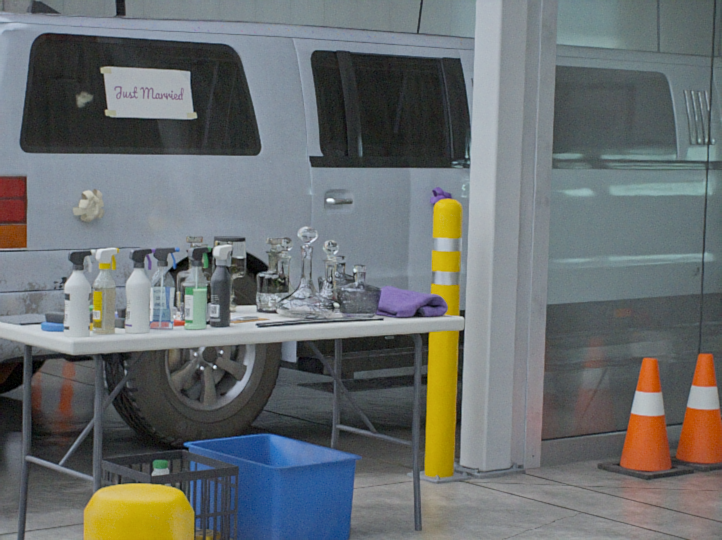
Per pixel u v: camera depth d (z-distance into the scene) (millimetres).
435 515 6500
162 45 7438
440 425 7121
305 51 7950
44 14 7336
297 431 8163
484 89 7176
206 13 12579
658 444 7379
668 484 7198
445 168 8441
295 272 7831
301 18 13085
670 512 6671
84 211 7017
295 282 7816
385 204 8169
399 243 8253
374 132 8173
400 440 6251
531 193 7338
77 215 7060
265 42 7812
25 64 6959
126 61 7298
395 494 6846
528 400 7410
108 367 7456
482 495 6876
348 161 8038
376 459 7542
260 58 7767
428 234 8373
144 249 5451
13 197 6849
